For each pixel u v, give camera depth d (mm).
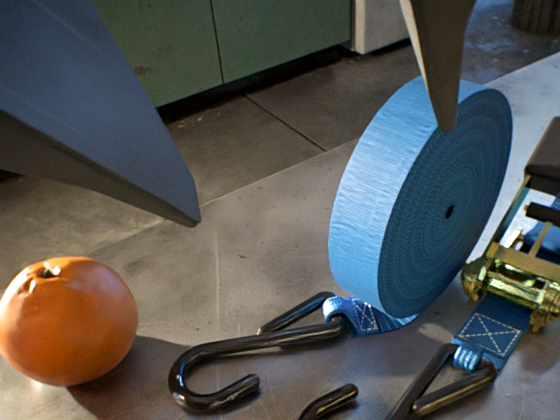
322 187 376
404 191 226
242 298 311
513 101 437
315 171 389
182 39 2036
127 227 1800
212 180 1948
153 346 291
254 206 366
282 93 2342
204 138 2138
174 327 299
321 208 361
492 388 262
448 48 92
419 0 82
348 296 307
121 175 108
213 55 2132
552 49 2467
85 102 105
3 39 90
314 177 384
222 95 2321
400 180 222
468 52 2496
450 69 97
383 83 2349
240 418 259
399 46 2579
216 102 2324
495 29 2641
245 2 2088
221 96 2321
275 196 372
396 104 233
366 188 230
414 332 287
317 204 364
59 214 1868
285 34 2248
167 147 127
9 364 289
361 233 236
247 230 350
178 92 2136
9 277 1673
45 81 96
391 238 235
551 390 259
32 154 96
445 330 287
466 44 2551
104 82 112
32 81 93
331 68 2470
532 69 470
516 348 277
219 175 1966
